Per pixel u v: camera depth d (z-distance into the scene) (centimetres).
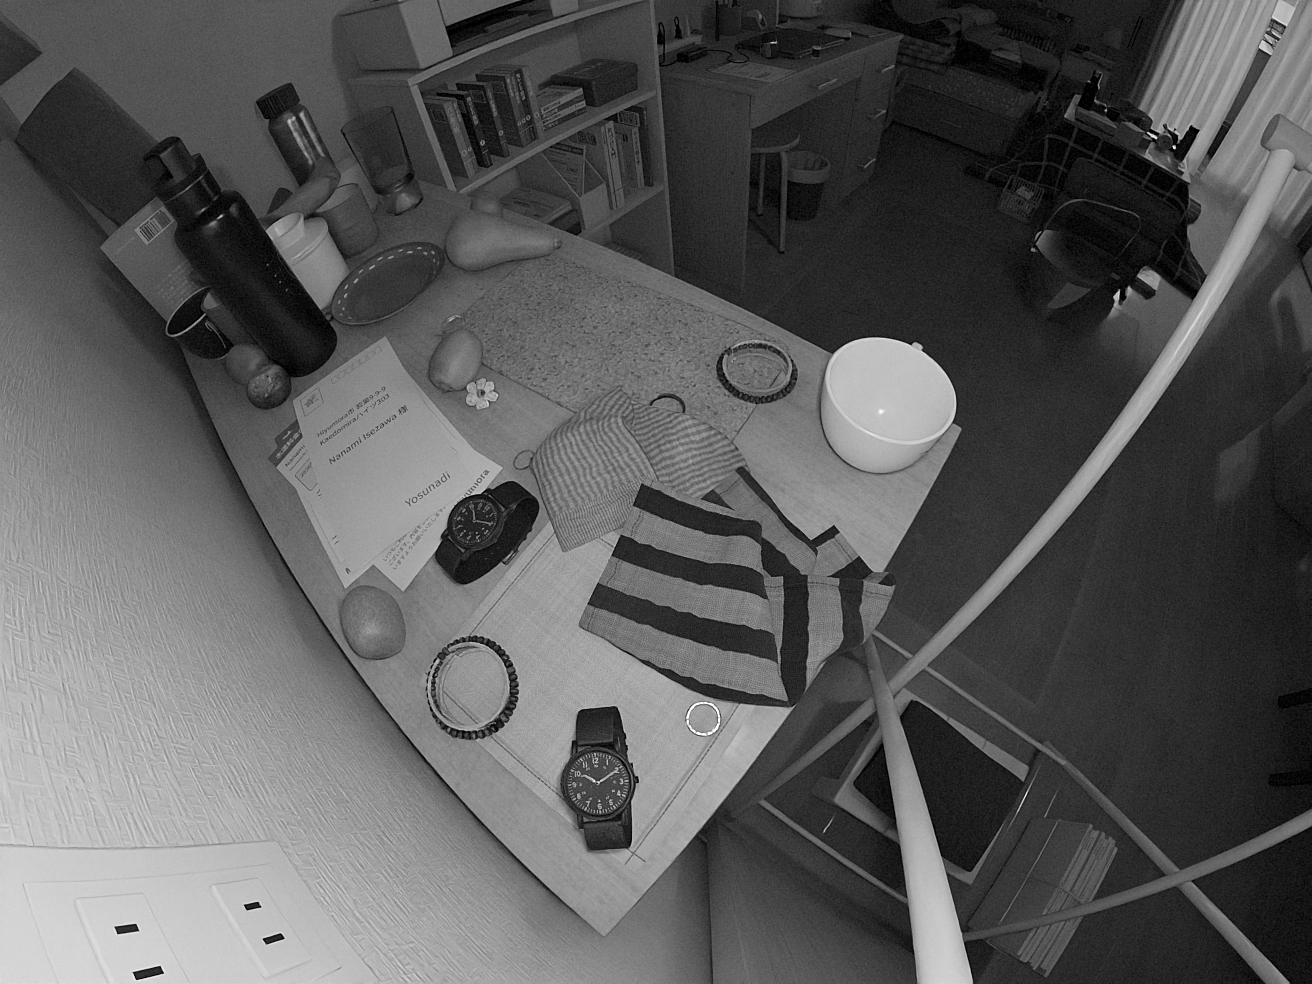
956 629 45.5
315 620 37.9
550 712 29.1
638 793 26.5
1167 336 153.3
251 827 13.7
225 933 8.5
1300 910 52.8
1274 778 72.7
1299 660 87.4
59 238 33.2
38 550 12.4
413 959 14.2
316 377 45.6
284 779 18.0
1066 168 195.7
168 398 42.1
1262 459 122.2
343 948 11.7
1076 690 98.2
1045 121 227.9
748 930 33.1
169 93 53.1
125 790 9.7
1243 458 123.3
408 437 40.2
